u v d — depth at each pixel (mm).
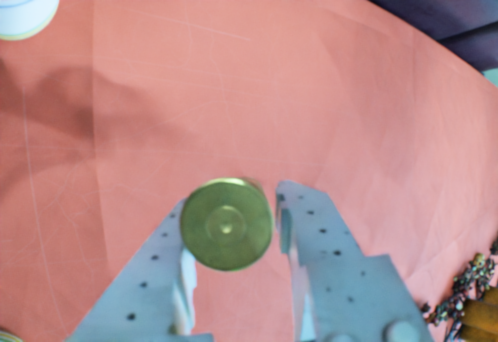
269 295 275
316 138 289
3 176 144
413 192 431
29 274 156
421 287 514
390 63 359
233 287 250
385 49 350
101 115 176
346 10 299
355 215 341
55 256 166
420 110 422
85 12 160
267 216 69
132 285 68
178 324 62
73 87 164
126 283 68
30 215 156
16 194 150
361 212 348
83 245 177
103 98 176
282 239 101
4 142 143
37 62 148
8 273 148
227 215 69
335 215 89
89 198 177
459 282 642
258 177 253
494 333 616
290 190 106
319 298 50
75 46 160
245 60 233
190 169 216
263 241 69
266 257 268
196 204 70
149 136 196
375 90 342
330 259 71
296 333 73
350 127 319
